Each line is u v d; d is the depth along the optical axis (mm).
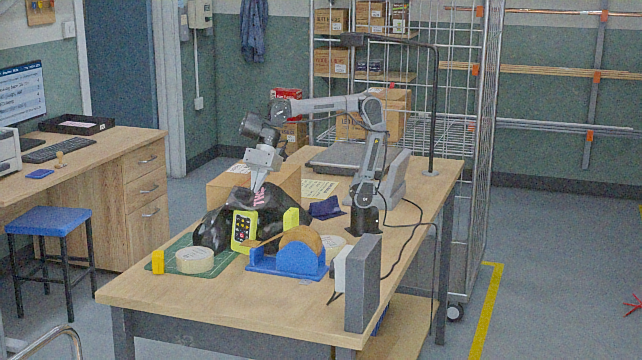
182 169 5754
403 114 3553
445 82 5548
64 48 4296
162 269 2025
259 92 6062
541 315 3653
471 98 5519
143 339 3399
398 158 2552
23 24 3958
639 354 3310
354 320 1722
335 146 3150
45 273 3784
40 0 4039
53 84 4238
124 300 1901
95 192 3929
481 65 3168
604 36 5105
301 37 5812
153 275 2028
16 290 3533
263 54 5870
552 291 3910
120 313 1944
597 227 4813
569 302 3790
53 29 4188
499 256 4347
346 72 5486
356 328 1727
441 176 2927
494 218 4957
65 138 3971
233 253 2170
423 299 3326
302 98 5955
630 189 5337
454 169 3021
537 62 5296
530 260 4296
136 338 3407
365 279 1696
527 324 3565
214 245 2103
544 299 3820
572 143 5377
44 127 4097
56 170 3409
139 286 1962
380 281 2004
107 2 5593
